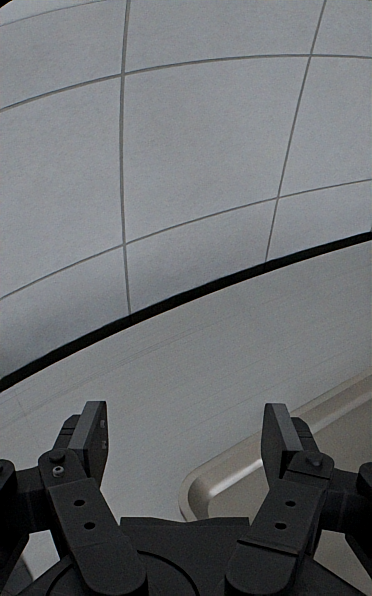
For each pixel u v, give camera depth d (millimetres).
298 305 398
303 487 121
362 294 421
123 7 167
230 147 325
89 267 338
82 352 336
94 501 104
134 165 286
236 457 305
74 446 133
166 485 303
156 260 381
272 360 365
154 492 299
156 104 251
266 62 266
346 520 145
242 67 260
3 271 280
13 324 325
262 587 87
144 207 325
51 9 141
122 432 313
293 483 122
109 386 327
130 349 345
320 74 301
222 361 356
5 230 255
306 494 119
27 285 307
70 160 247
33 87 181
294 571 96
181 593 93
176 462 312
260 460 321
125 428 315
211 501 303
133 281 384
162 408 328
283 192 405
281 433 157
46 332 358
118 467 302
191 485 288
